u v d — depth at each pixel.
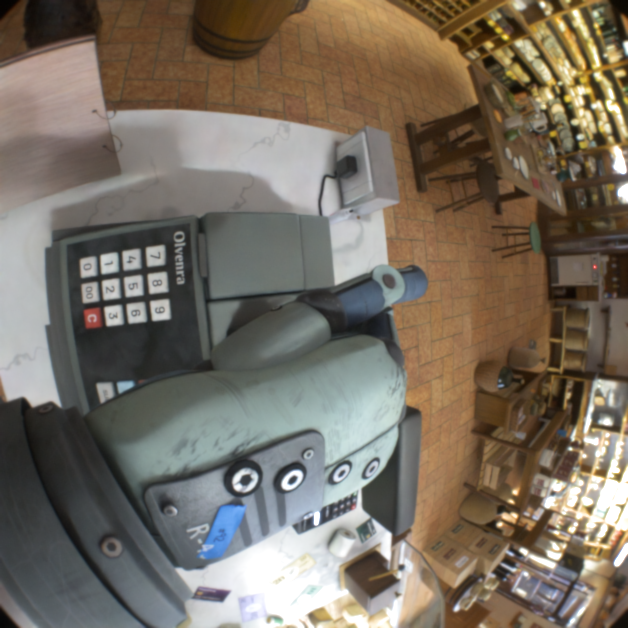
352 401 0.066
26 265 0.292
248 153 0.459
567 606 4.390
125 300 0.256
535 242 2.234
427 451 2.177
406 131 1.935
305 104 1.505
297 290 0.317
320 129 0.527
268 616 0.502
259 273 0.291
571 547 1.656
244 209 0.463
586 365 3.360
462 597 1.851
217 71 1.223
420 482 2.174
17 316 0.288
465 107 1.647
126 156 0.358
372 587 0.529
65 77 0.131
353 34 1.672
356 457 0.071
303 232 0.322
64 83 0.137
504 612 2.364
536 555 1.807
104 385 0.251
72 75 0.134
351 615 0.703
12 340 0.283
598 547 2.380
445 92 2.251
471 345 2.410
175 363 0.270
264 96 1.373
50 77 0.121
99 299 0.248
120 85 0.979
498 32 1.930
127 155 0.359
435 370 2.145
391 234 1.855
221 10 0.843
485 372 2.318
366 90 1.736
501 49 2.281
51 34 0.533
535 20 1.611
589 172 2.684
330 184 0.543
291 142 0.498
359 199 0.509
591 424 3.210
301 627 0.665
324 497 0.068
